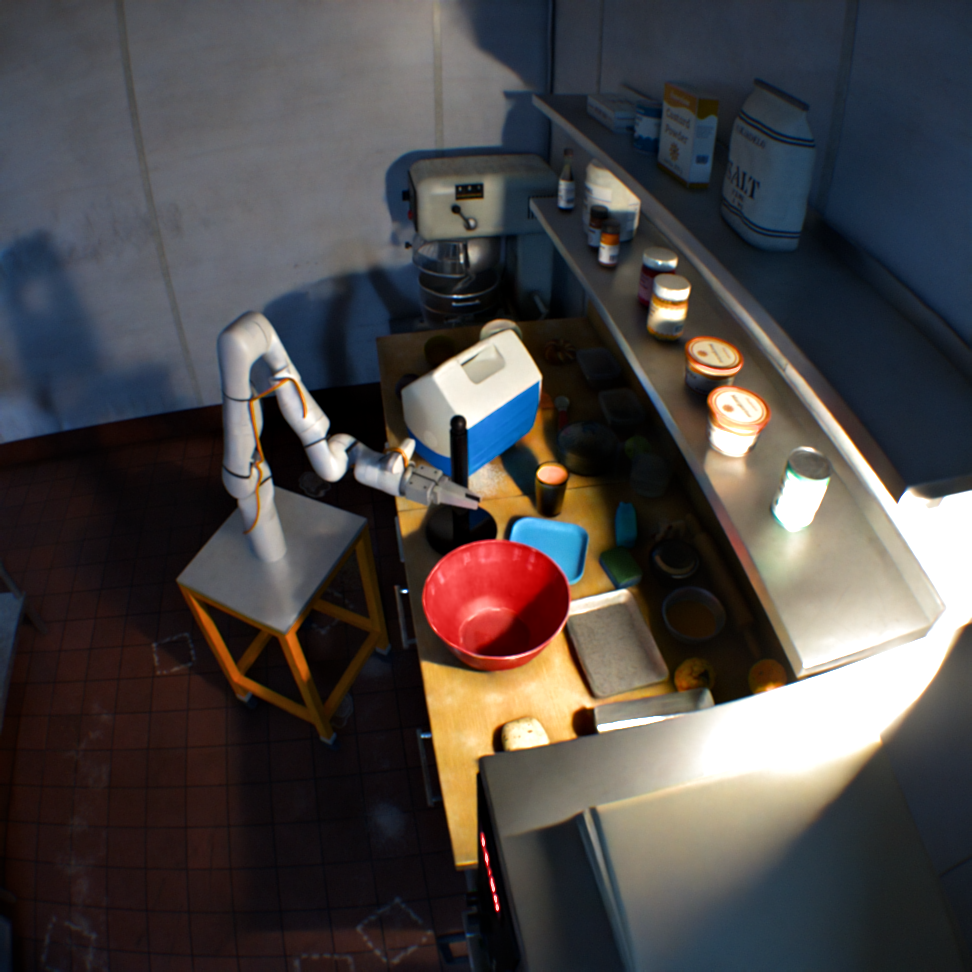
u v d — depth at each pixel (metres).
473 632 1.453
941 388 0.750
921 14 0.638
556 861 0.533
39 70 1.919
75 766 2.040
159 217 2.538
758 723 0.621
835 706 0.627
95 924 1.627
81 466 3.170
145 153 2.326
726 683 1.352
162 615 2.544
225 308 2.913
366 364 3.275
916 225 0.818
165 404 3.187
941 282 0.796
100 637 2.451
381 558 2.770
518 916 0.497
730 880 0.502
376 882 1.848
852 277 0.959
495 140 2.614
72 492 3.035
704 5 1.210
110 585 2.639
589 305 2.311
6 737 2.080
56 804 1.921
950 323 0.796
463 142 2.598
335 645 2.475
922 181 0.776
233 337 1.275
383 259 2.913
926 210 0.787
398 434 1.912
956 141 0.679
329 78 2.300
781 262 0.974
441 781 1.217
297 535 1.893
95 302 2.723
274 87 2.276
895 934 0.435
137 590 2.627
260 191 2.574
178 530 2.868
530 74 2.425
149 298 2.784
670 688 1.351
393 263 2.936
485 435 1.693
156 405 3.179
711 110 1.079
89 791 1.978
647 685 1.332
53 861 1.762
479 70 2.384
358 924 1.744
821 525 1.043
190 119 2.280
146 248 2.618
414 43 2.261
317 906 1.779
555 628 1.366
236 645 2.461
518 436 1.837
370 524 2.900
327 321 3.073
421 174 2.306
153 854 1.846
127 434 3.251
